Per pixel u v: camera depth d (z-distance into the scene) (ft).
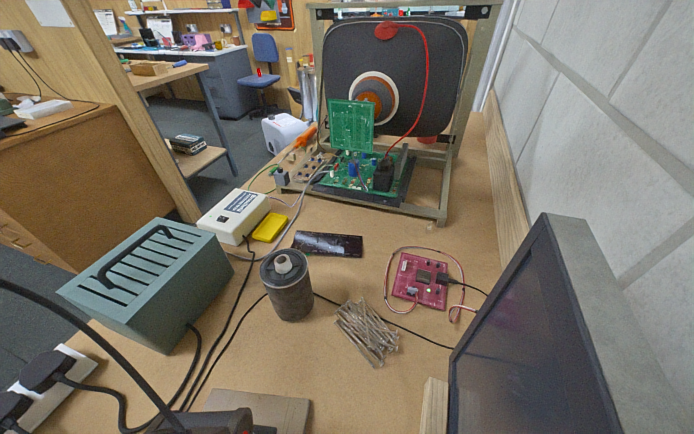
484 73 6.393
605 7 1.296
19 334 4.211
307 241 1.964
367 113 1.674
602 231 0.981
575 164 1.257
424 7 13.737
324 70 2.545
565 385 0.441
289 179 2.439
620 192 0.933
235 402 1.204
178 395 1.254
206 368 1.353
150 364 1.376
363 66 2.144
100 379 1.329
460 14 12.290
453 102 2.434
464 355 1.097
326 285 1.714
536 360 0.562
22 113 3.863
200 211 6.483
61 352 1.263
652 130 0.851
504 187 2.077
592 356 0.403
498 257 1.846
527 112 2.112
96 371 1.358
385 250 1.928
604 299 0.475
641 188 0.847
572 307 0.467
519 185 1.951
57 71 4.318
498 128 2.734
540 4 2.394
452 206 2.290
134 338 1.355
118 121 4.413
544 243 0.613
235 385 1.290
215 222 1.955
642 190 0.841
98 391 1.221
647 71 0.927
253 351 1.410
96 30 3.782
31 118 3.869
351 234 2.065
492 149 2.773
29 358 3.921
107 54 3.959
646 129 0.876
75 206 4.097
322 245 1.936
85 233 4.294
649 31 0.967
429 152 2.945
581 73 1.391
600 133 1.118
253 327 1.512
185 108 12.548
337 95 2.446
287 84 11.146
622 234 0.884
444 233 2.042
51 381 1.202
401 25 2.059
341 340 1.441
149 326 1.243
